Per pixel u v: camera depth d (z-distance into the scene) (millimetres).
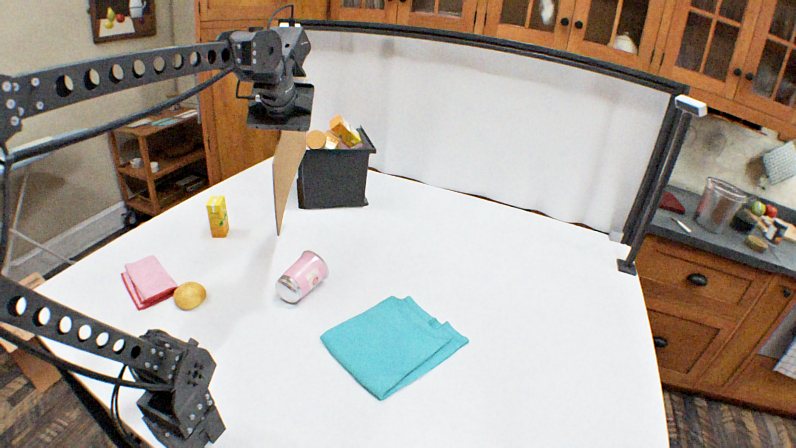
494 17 1409
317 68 1351
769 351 1275
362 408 592
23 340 210
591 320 819
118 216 2455
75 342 276
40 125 1707
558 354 724
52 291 704
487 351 723
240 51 428
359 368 645
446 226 1135
